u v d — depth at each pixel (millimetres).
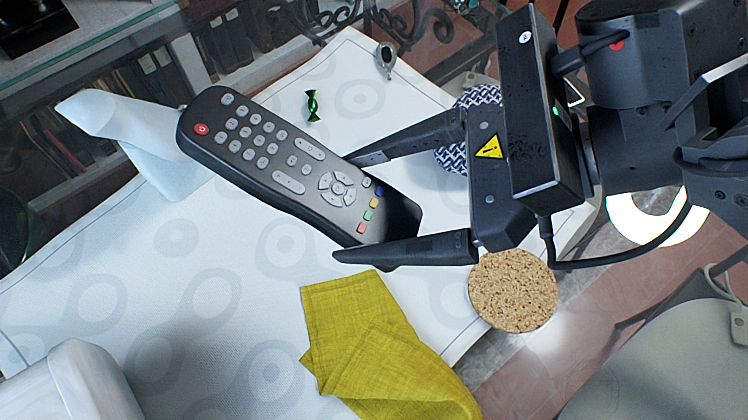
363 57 681
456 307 517
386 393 462
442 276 534
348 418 470
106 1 1159
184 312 520
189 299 526
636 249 308
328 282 531
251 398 480
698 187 263
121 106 462
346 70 670
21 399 384
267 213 572
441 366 481
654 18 247
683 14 236
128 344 505
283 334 508
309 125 629
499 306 510
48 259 550
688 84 250
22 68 1069
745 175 230
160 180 551
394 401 474
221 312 519
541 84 273
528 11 300
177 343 505
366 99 647
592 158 312
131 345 505
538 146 260
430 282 531
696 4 239
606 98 290
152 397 481
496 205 325
